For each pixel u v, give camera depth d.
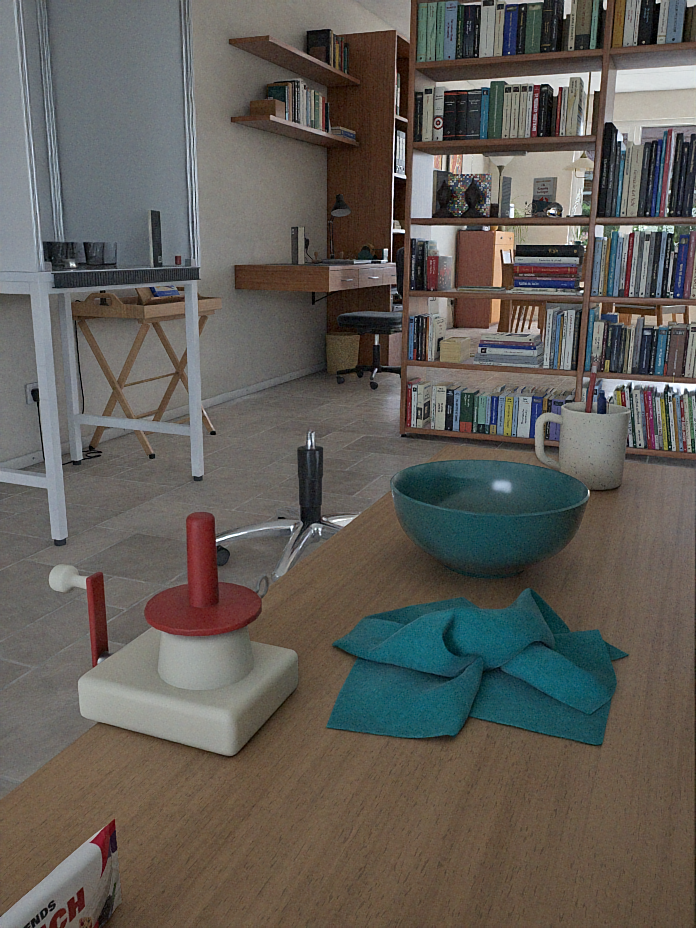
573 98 3.409
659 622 0.656
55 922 0.325
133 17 2.961
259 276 4.832
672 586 0.726
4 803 0.438
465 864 0.398
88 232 3.249
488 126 3.571
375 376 5.927
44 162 3.194
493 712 0.525
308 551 2.538
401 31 6.938
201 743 0.480
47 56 3.110
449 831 0.420
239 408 4.734
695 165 3.300
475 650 0.553
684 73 8.513
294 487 3.204
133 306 3.409
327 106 5.386
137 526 2.749
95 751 0.484
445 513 0.687
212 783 0.456
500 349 3.773
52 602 2.163
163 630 0.483
